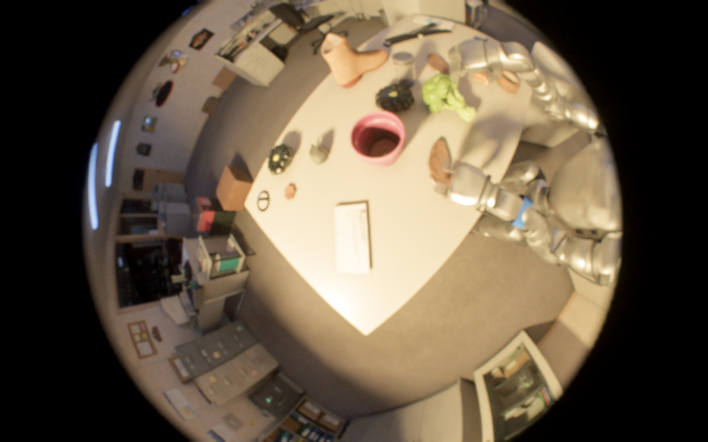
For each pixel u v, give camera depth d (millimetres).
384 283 481
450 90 295
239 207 1735
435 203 426
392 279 472
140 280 2394
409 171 449
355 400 1330
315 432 971
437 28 328
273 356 1790
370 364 1261
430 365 1053
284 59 1688
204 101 2346
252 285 1802
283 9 512
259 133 1739
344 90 516
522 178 364
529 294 749
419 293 1123
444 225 418
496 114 325
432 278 1090
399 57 311
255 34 999
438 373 1014
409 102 393
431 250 432
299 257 590
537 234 176
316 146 496
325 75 1390
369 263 497
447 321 1032
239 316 2026
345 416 1402
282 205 616
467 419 382
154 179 2227
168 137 2037
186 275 1141
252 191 690
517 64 71
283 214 615
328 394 1474
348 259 508
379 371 1227
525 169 343
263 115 1734
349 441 737
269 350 1807
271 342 1762
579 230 105
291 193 586
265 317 1751
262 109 1754
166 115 1578
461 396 665
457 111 346
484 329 901
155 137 1630
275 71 1609
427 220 435
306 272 581
